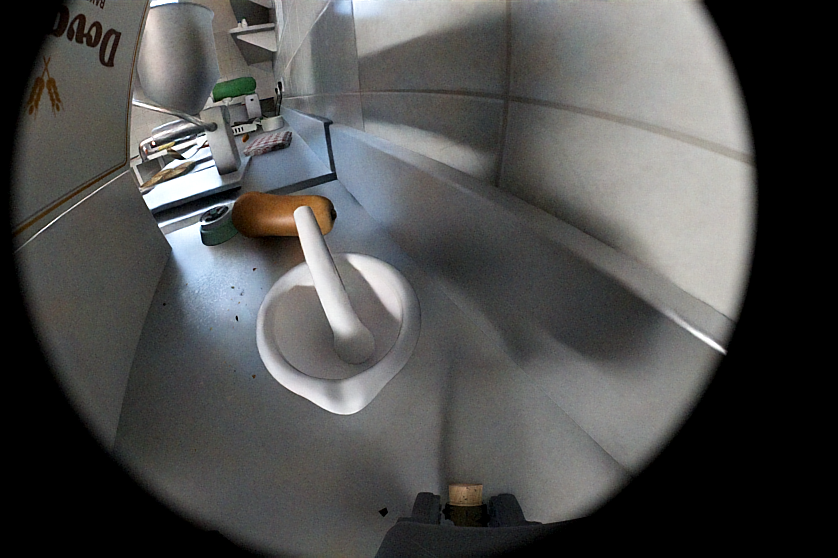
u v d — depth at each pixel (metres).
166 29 0.219
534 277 0.088
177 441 0.062
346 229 0.262
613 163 0.061
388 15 0.157
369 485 0.061
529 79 0.083
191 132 0.361
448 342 0.133
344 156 0.313
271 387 0.107
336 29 0.262
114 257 0.122
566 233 0.077
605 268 0.057
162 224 0.298
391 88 0.193
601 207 0.069
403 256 0.215
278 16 0.780
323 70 0.368
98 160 0.114
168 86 0.264
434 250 0.167
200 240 0.253
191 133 0.363
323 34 0.315
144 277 0.158
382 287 0.142
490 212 0.106
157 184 0.479
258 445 0.074
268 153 0.628
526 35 0.075
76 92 0.072
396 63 0.173
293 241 0.247
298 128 0.764
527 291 0.093
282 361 0.085
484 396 0.096
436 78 0.139
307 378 0.078
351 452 0.076
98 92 0.096
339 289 0.125
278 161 0.538
